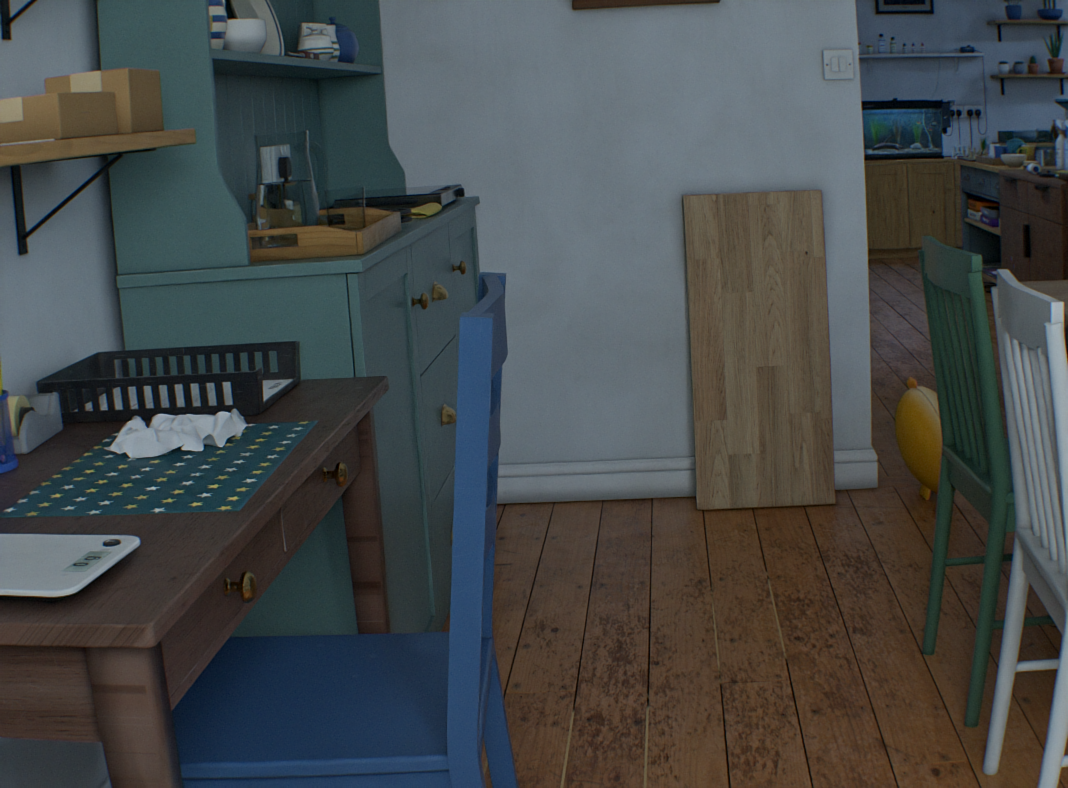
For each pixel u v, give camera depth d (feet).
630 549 12.265
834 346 13.346
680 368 13.537
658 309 13.444
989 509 8.111
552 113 13.167
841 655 9.543
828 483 13.094
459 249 11.867
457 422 4.873
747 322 13.109
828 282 13.230
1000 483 7.879
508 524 13.253
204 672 6.054
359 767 5.136
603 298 13.475
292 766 5.136
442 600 10.068
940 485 9.167
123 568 4.294
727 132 13.042
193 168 7.711
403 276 9.263
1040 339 6.046
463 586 4.990
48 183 7.087
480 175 13.352
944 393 9.017
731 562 11.717
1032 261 21.117
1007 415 7.172
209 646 4.634
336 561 8.089
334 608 8.150
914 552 11.566
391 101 13.290
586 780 8.016
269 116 10.988
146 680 3.918
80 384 6.530
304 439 5.942
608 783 7.958
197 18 7.538
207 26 7.546
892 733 8.252
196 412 6.507
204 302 7.856
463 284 12.017
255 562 5.223
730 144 13.062
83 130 5.737
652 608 10.775
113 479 5.430
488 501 5.491
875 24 32.332
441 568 10.092
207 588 4.654
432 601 9.723
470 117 13.250
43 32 7.003
